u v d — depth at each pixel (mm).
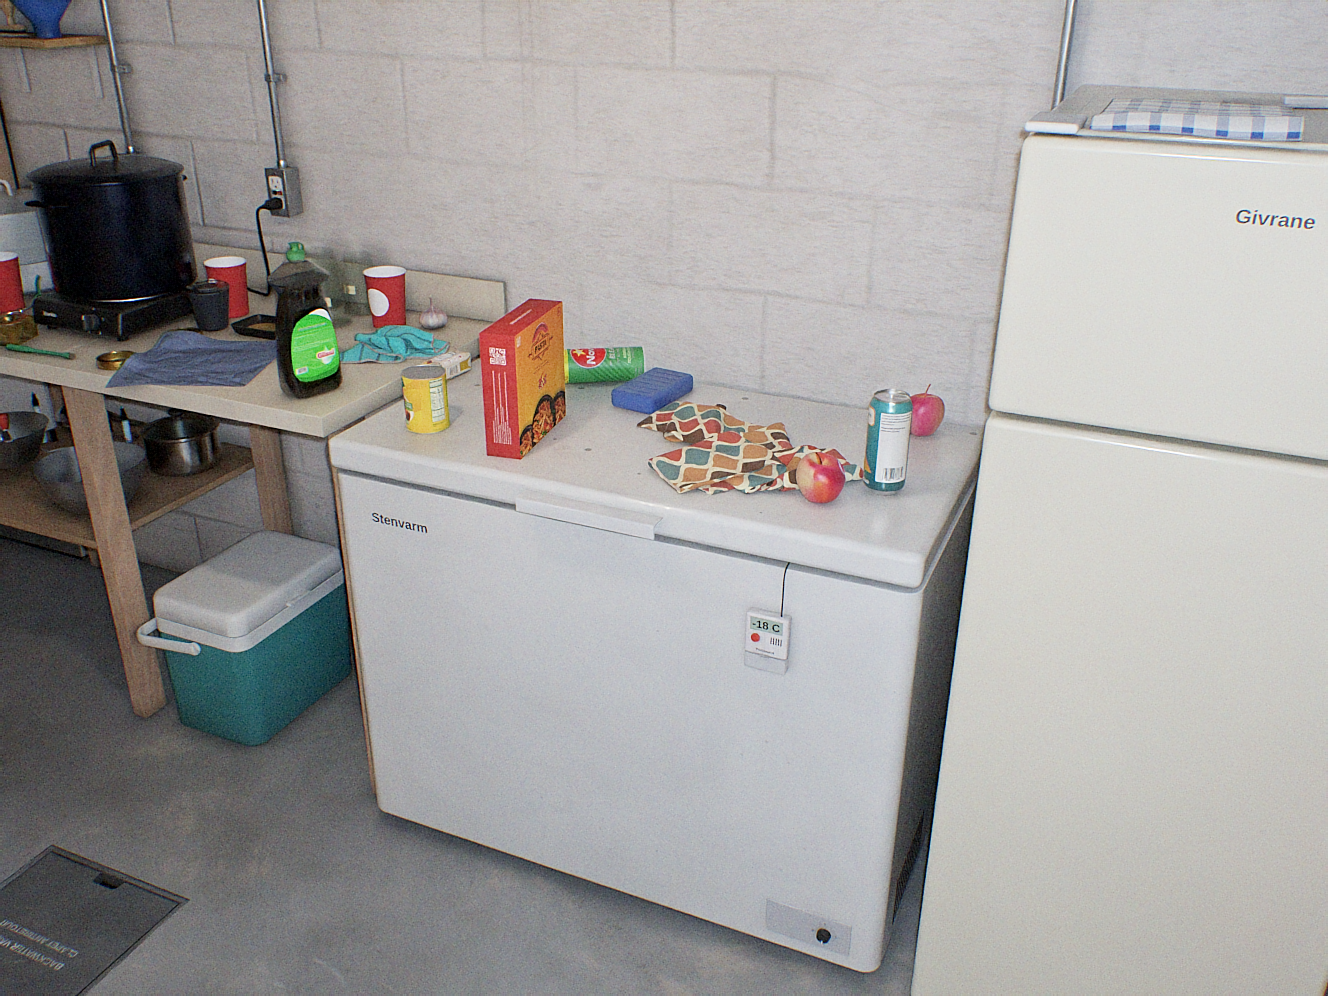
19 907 2176
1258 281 1316
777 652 1784
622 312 2420
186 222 2480
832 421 2108
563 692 2027
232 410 2110
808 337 2273
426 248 2558
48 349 2357
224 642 2495
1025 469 1511
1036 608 1580
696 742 1947
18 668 2888
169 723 2689
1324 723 1479
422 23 2352
